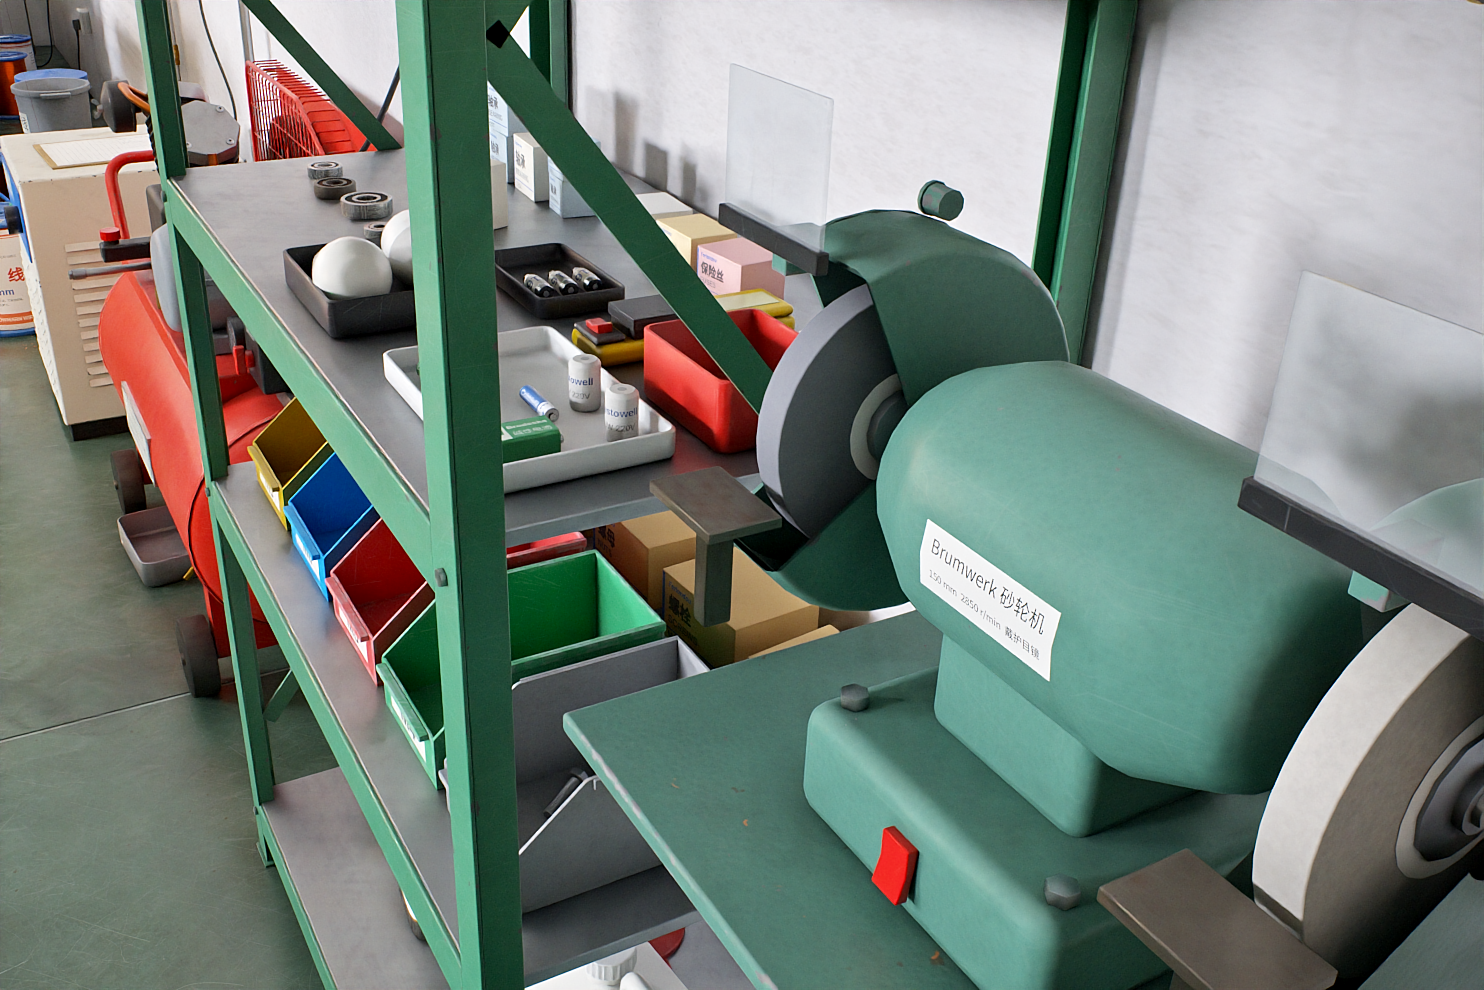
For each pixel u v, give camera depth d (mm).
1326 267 757
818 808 648
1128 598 486
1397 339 728
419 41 632
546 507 798
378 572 1312
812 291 1149
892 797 590
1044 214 909
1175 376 868
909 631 805
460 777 832
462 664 781
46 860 1793
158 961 1650
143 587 2389
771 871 625
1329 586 474
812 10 1132
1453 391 706
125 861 1797
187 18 3547
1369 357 744
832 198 1160
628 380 968
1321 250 757
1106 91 842
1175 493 497
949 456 567
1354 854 425
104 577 2413
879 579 698
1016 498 535
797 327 1073
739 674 761
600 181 706
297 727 2059
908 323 637
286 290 1108
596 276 1113
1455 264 691
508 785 835
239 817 1880
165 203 1431
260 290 1106
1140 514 498
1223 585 475
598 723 718
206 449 1531
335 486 1425
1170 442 523
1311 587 472
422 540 800
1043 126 926
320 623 1297
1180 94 821
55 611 2313
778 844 641
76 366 2814
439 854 1028
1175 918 423
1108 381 583
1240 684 470
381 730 1157
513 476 806
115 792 1916
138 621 2295
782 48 1181
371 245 1034
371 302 1016
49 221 2677
